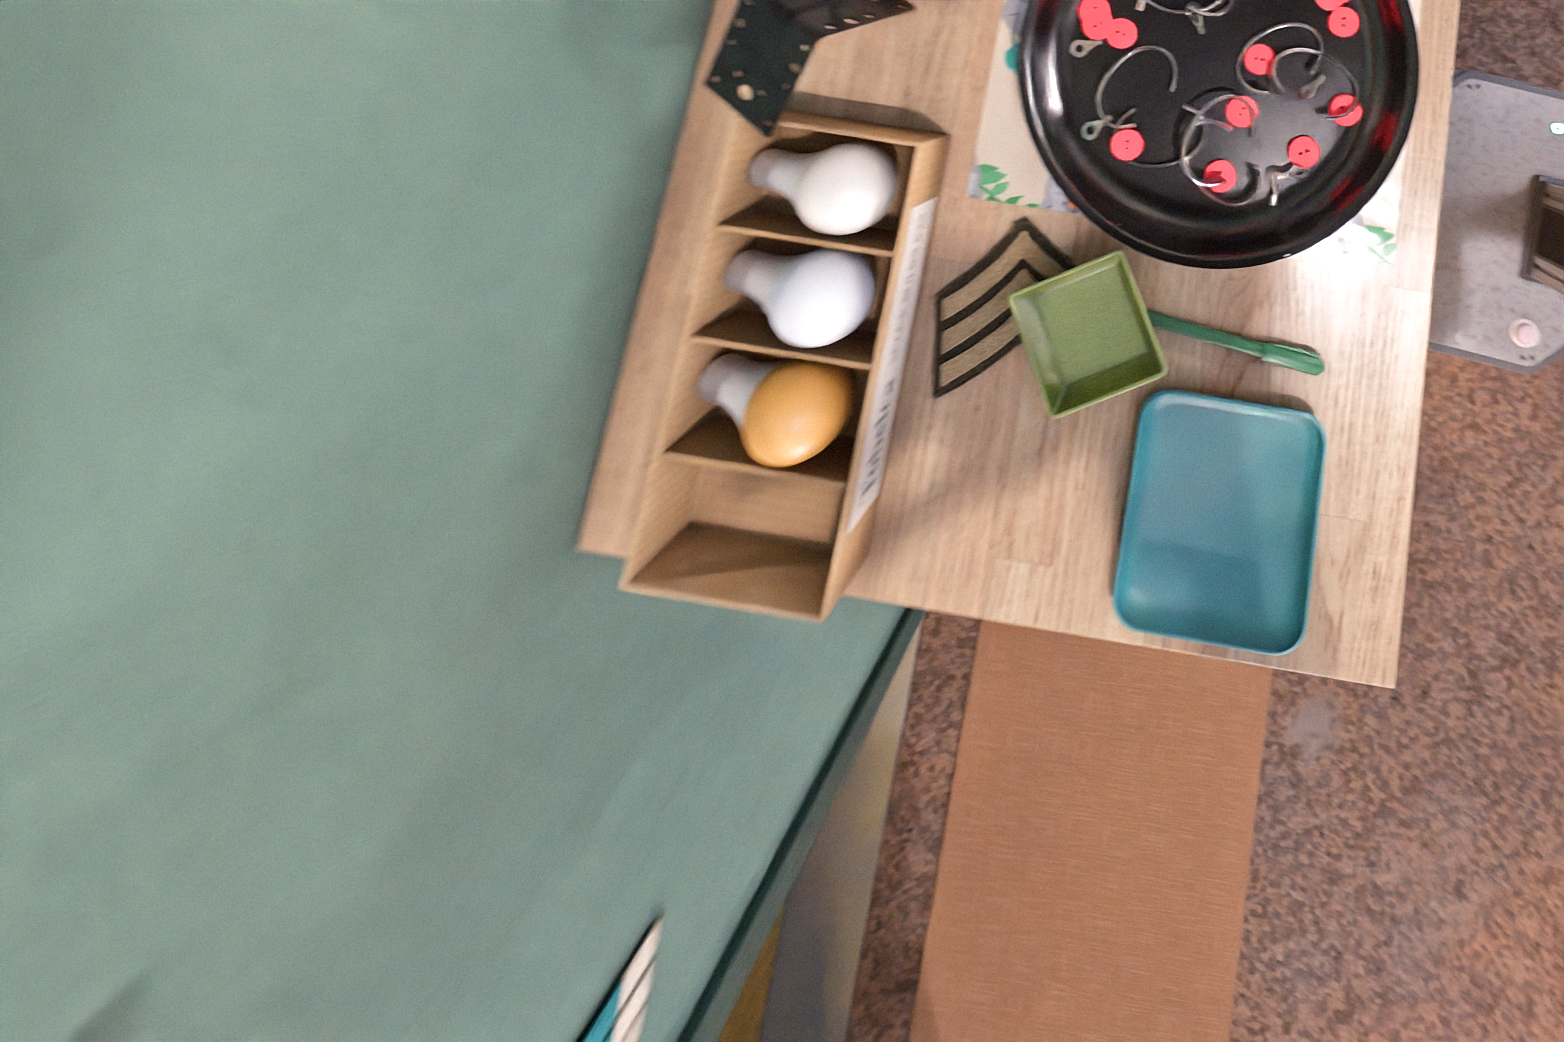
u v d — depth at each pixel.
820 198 0.362
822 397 0.362
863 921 1.108
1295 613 0.386
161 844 0.238
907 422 0.407
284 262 0.248
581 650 0.417
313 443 0.265
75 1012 0.223
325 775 0.286
